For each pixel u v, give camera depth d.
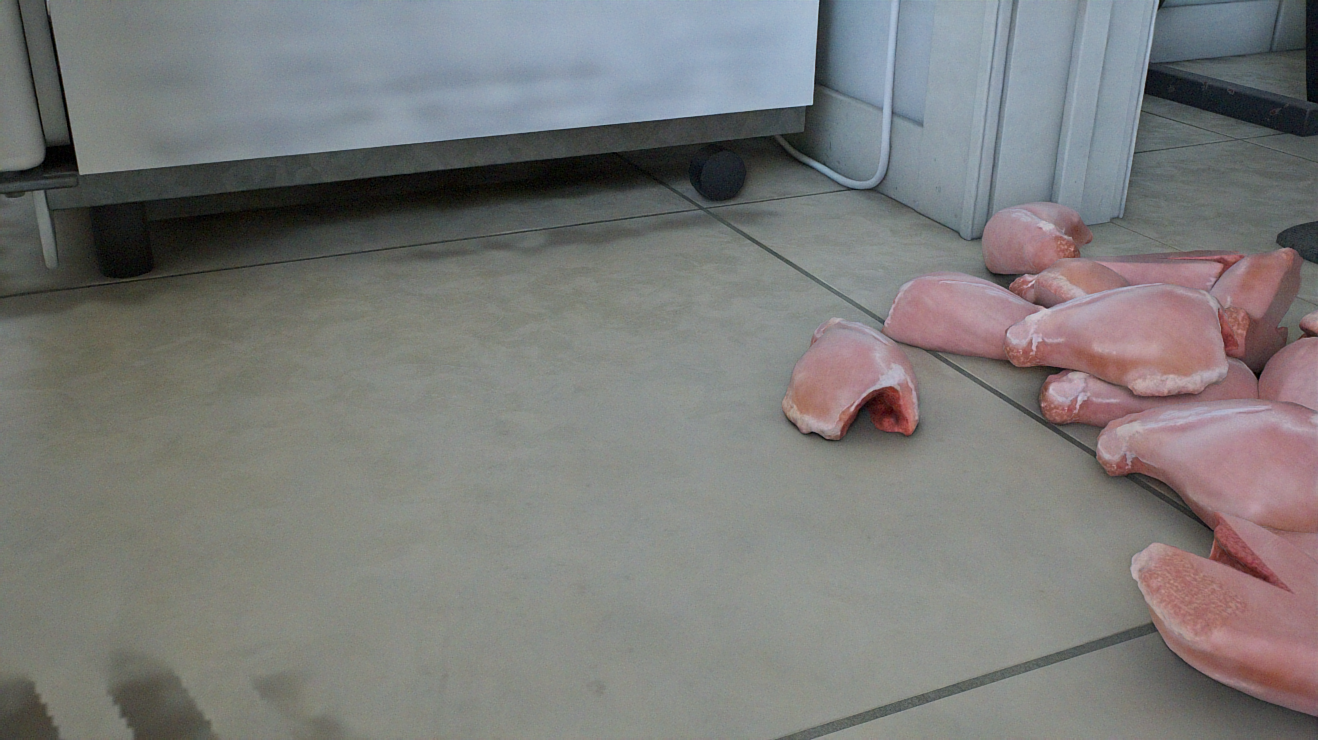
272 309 0.859
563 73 0.954
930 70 1.020
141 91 0.839
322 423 0.708
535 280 0.916
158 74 0.839
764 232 1.019
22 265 0.931
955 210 1.020
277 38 0.861
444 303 0.873
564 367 0.780
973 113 0.974
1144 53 1.008
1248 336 0.715
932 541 0.605
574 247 0.982
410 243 0.985
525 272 0.930
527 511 0.626
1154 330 0.662
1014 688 0.508
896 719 0.490
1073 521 0.623
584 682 0.508
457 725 0.484
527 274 0.927
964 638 0.537
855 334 0.725
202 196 1.089
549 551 0.593
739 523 0.618
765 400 0.742
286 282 0.906
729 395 0.747
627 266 0.945
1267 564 0.509
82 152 0.838
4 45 0.797
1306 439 0.585
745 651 0.527
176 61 0.841
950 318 0.795
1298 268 0.780
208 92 0.856
